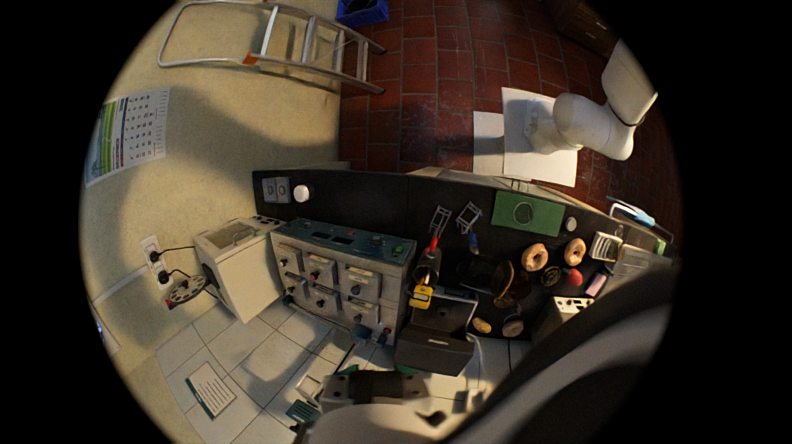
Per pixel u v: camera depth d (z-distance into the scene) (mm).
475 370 485
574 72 547
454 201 513
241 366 419
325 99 1198
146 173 283
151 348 221
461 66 951
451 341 420
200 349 400
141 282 271
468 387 425
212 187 617
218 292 555
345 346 609
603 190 760
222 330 535
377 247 523
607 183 721
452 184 500
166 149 349
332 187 646
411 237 599
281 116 895
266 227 668
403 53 1049
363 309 503
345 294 549
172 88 258
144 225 304
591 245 357
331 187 648
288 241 569
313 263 513
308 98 1042
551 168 498
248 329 590
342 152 1521
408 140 1300
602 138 162
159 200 367
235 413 238
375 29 1012
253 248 570
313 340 616
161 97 227
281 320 681
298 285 588
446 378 474
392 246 532
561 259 422
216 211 659
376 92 1184
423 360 438
